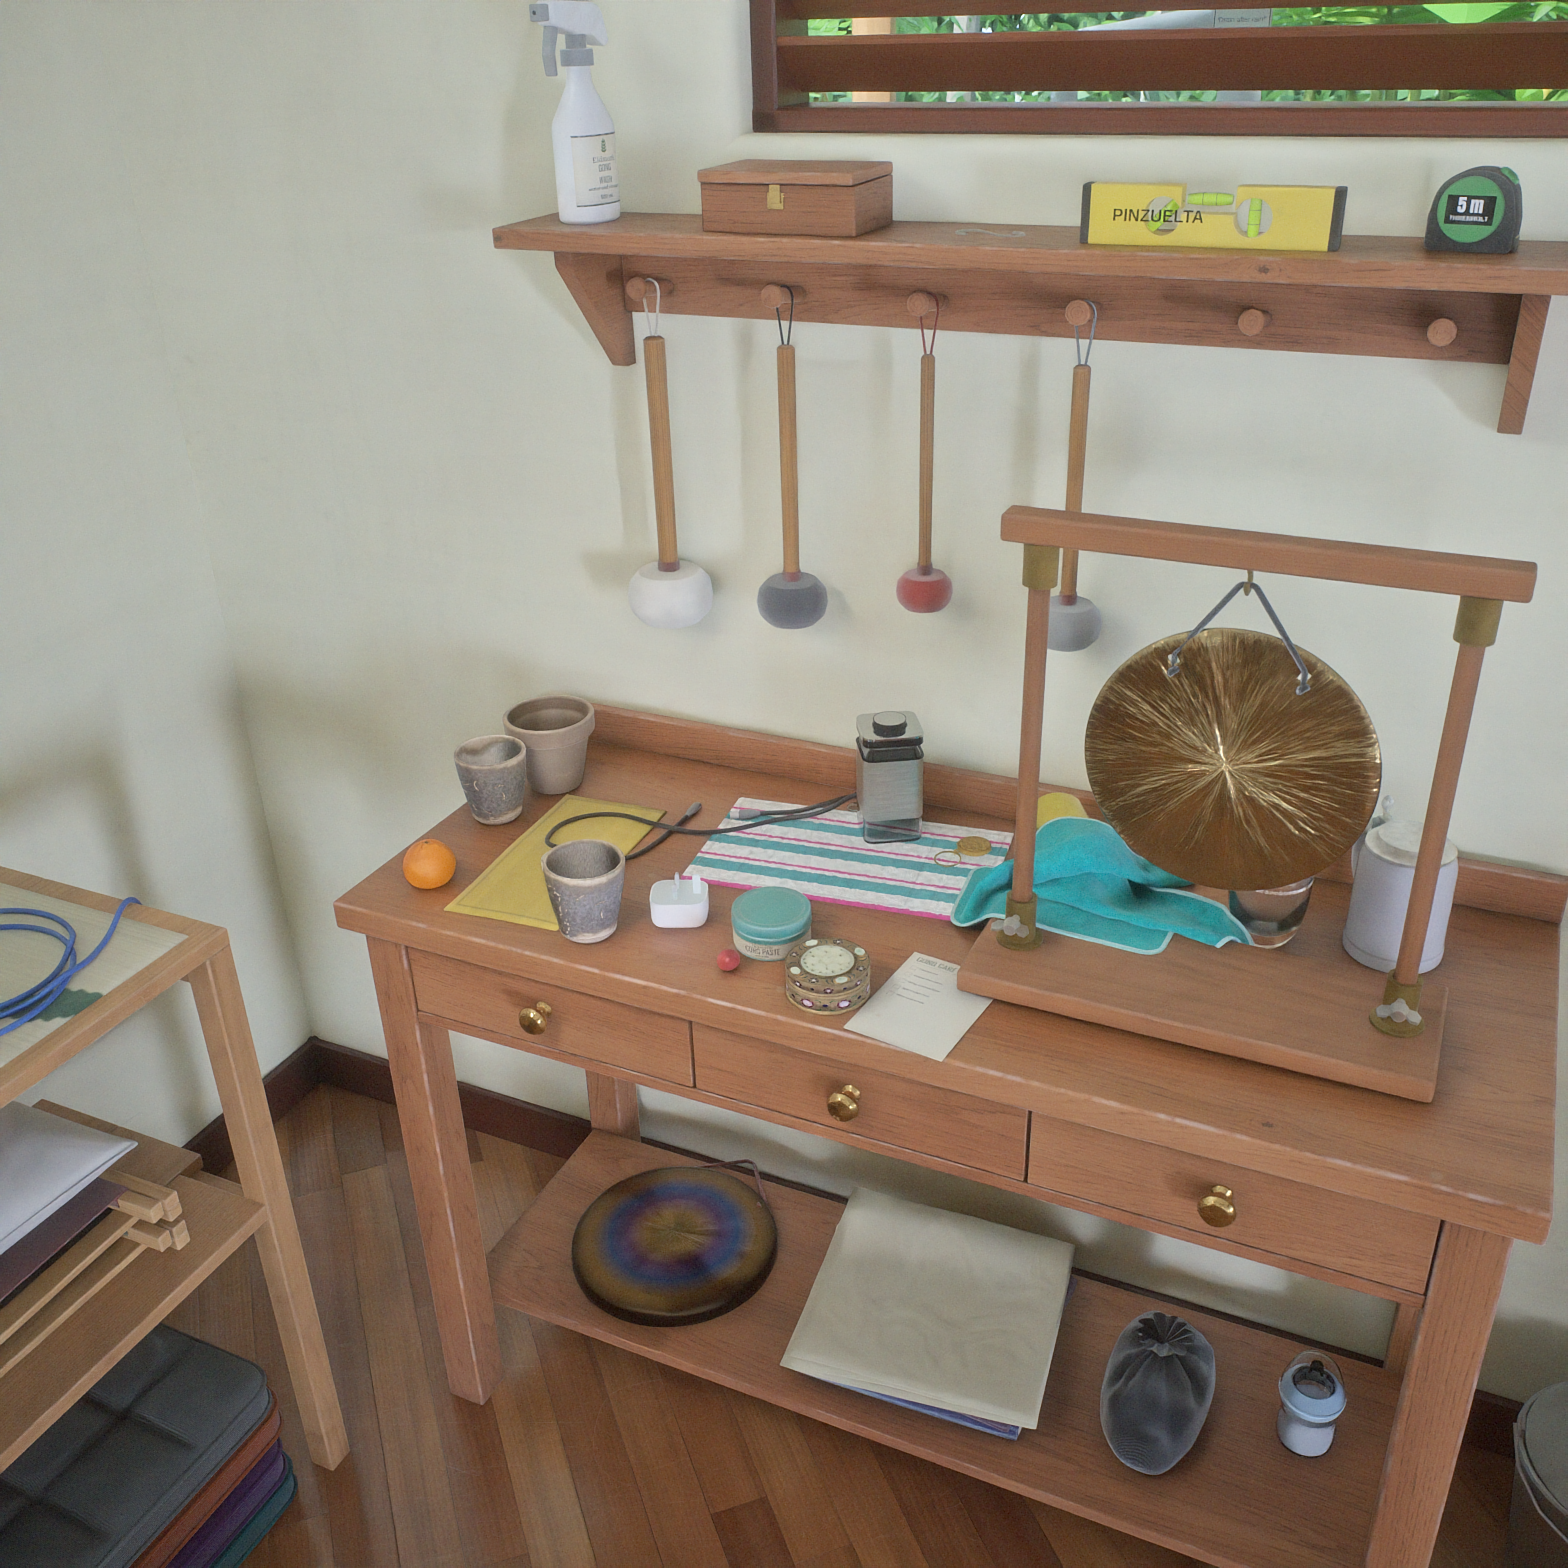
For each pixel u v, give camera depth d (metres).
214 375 2.089
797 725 1.928
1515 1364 1.886
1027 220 1.537
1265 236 1.348
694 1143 2.354
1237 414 1.532
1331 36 1.395
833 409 1.718
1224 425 1.542
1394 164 1.378
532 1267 2.062
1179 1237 1.418
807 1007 1.485
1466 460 1.460
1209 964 1.488
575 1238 2.076
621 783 1.929
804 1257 2.063
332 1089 2.665
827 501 1.772
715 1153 2.344
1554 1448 1.660
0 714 1.967
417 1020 1.758
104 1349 1.573
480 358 1.891
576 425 1.873
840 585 1.813
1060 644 1.622
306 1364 1.880
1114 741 1.397
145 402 2.091
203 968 1.607
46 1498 1.691
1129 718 1.378
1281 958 1.494
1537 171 1.333
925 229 1.526
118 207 1.996
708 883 1.706
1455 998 1.475
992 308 1.573
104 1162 1.642
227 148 1.915
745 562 1.856
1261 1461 1.760
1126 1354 1.799
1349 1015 1.410
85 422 2.008
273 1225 1.774
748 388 1.752
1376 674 1.586
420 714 2.203
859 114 1.602
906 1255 1.970
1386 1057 1.354
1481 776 1.586
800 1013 1.485
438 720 2.193
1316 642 1.599
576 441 1.884
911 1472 1.945
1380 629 1.564
